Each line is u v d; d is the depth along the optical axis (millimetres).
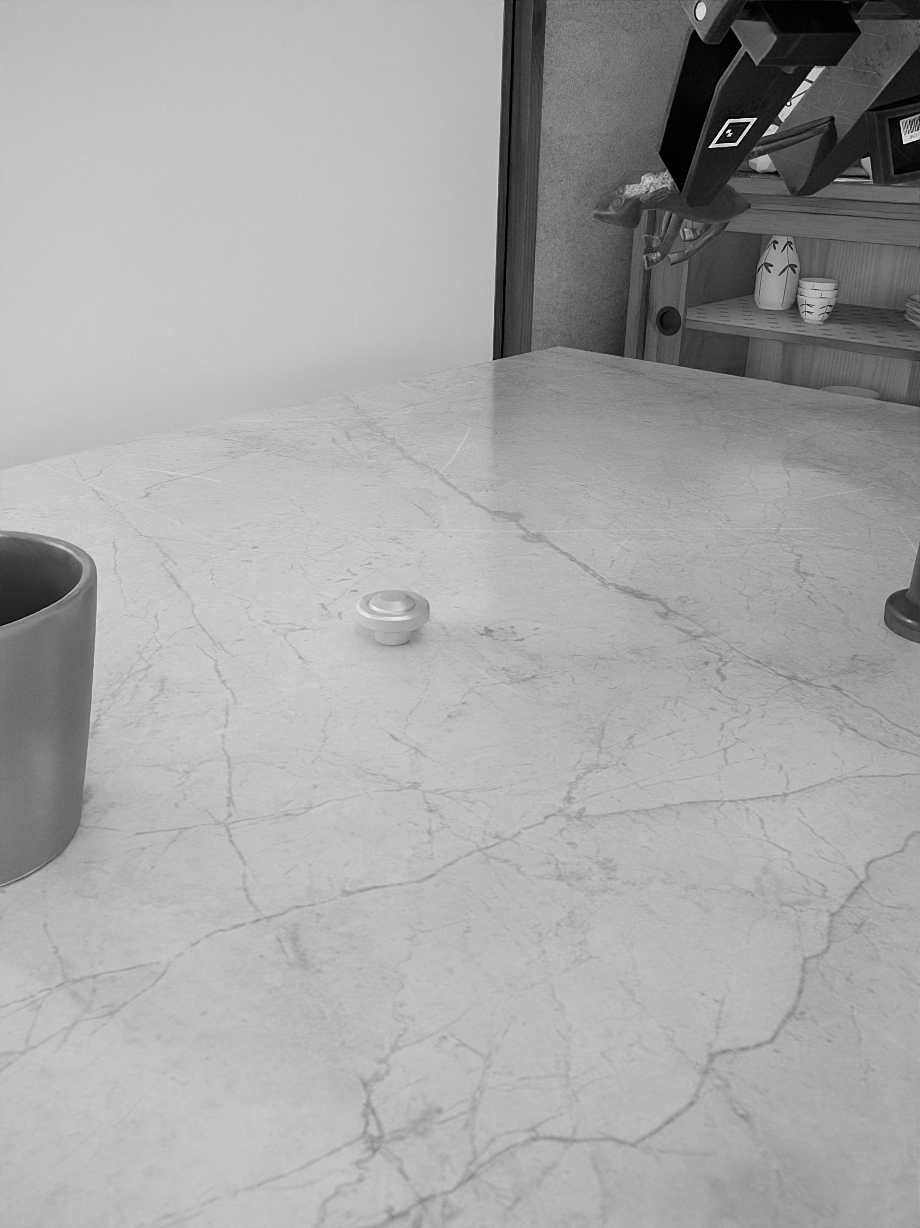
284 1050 297
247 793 411
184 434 880
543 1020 310
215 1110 278
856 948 339
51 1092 282
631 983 324
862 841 391
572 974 327
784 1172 265
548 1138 273
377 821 397
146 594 582
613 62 1519
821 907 357
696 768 434
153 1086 285
